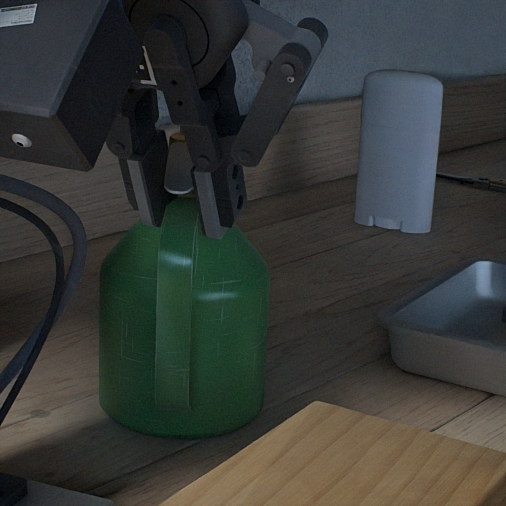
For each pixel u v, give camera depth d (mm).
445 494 396
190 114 427
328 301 708
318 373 597
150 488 470
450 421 547
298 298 711
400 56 1152
